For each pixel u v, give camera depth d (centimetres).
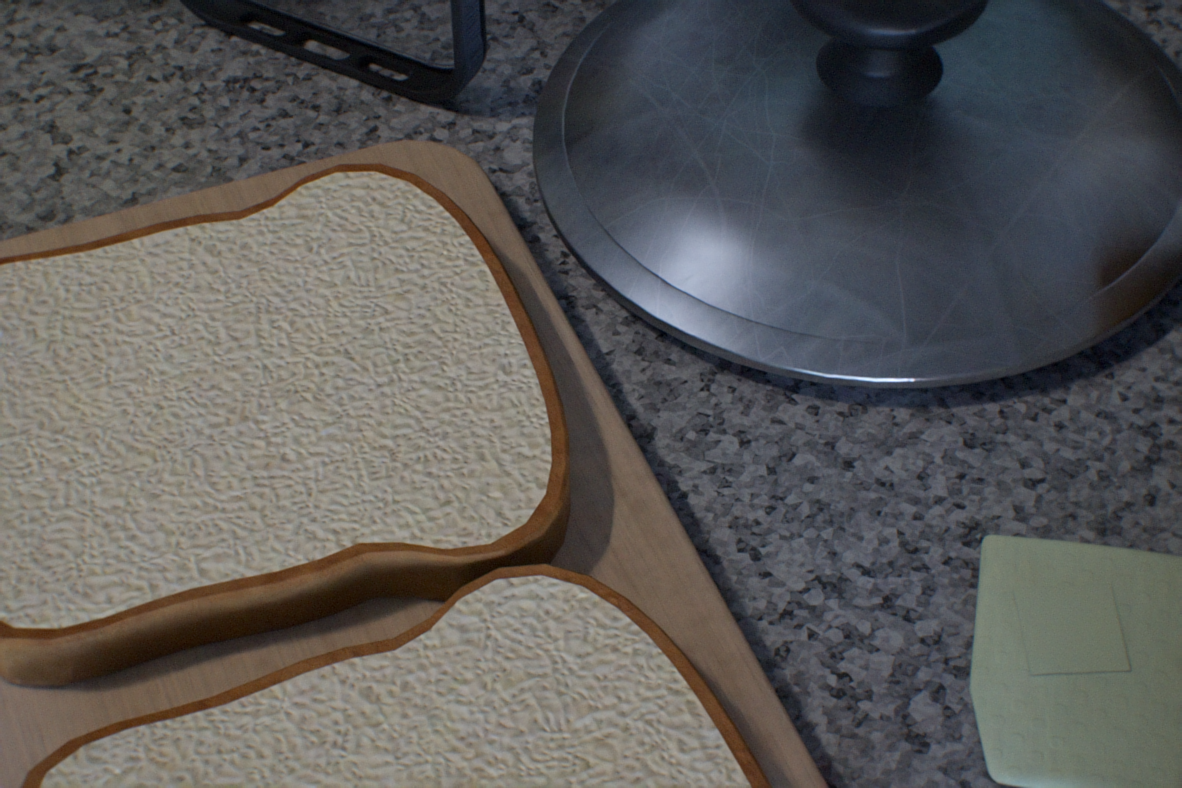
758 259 50.4
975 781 43.8
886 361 49.5
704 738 41.5
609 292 51.5
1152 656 45.1
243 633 44.5
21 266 49.5
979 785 43.8
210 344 47.9
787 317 49.9
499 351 47.7
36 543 44.6
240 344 47.9
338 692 42.2
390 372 47.4
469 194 52.7
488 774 41.1
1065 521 47.9
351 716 41.9
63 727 43.4
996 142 51.7
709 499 48.4
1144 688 44.6
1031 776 43.4
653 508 46.7
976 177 51.0
